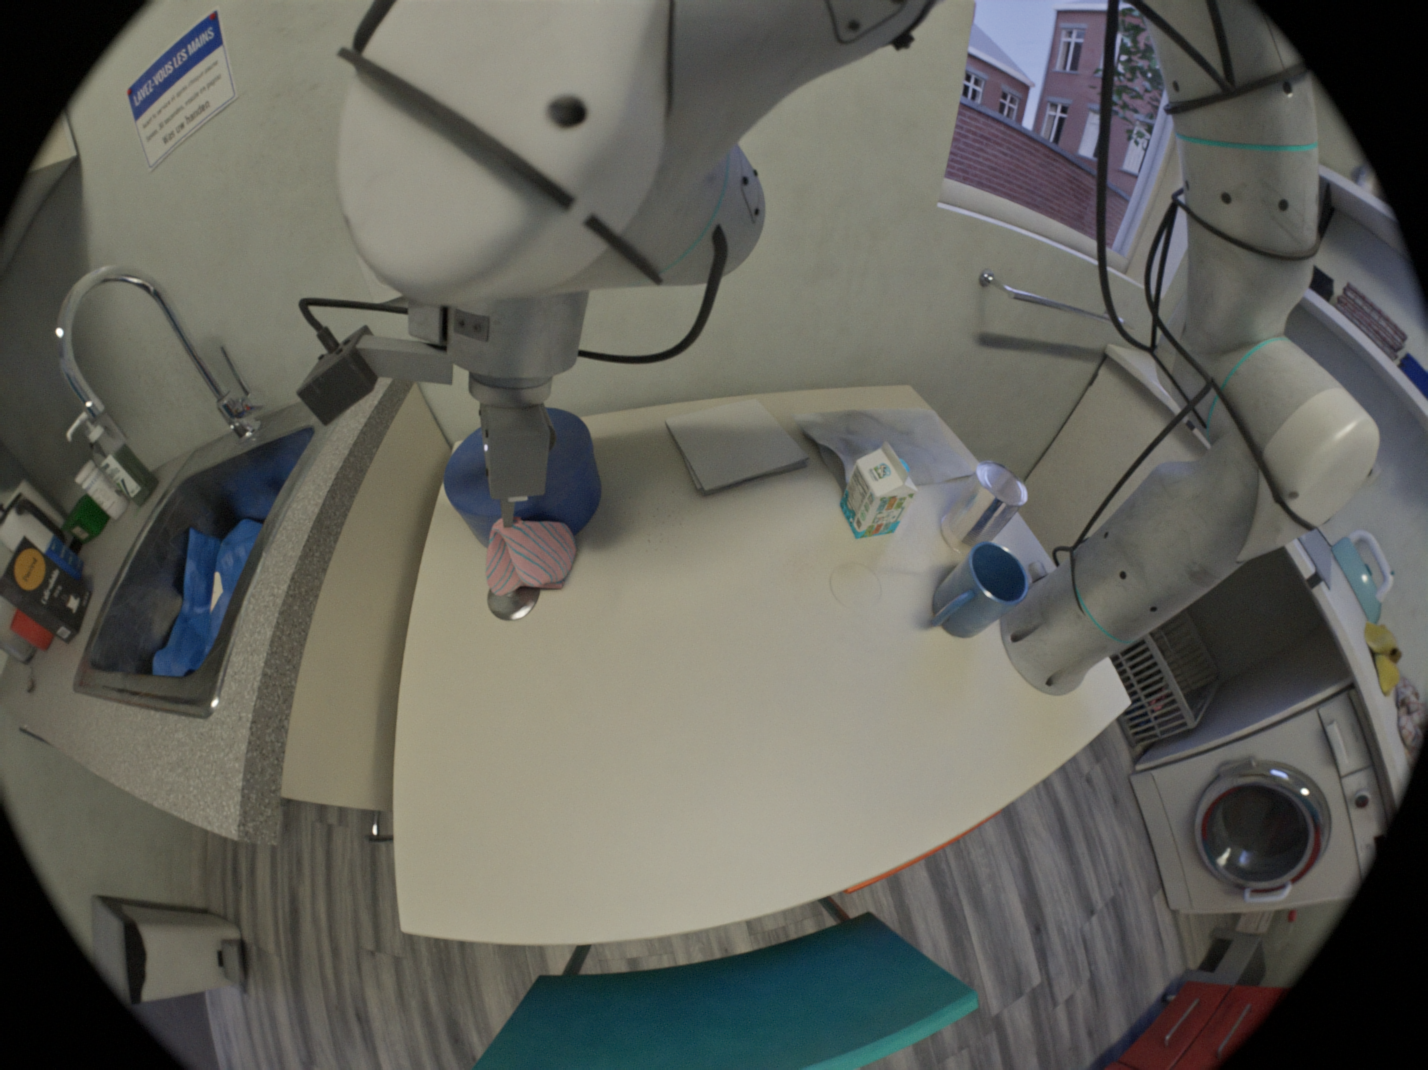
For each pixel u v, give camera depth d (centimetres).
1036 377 80.4
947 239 50.6
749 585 44.3
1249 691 43.8
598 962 57.3
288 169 21.7
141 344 22.4
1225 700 53.0
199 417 37.6
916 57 27.1
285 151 19.7
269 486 42.2
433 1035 33.6
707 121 6.7
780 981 20.6
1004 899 59.1
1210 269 10.0
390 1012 34.5
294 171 22.3
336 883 56.0
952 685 35.7
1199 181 7.0
